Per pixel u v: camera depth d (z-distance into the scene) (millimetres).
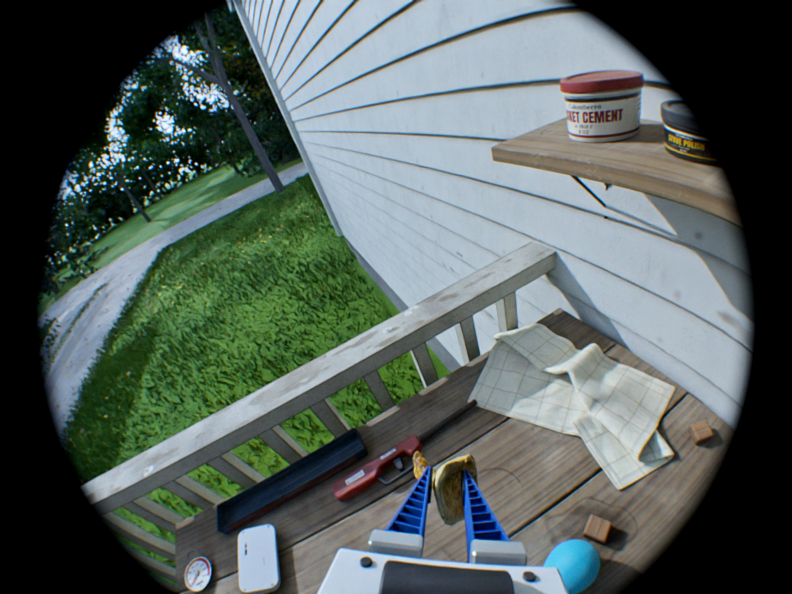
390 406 692
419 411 588
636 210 414
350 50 995
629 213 427
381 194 1520
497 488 445
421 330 588
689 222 349
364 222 2264
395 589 113
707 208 198
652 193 238
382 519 461
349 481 503
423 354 651
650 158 251
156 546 634
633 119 285
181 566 472
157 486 523
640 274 460
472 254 973
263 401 564
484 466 476
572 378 496
